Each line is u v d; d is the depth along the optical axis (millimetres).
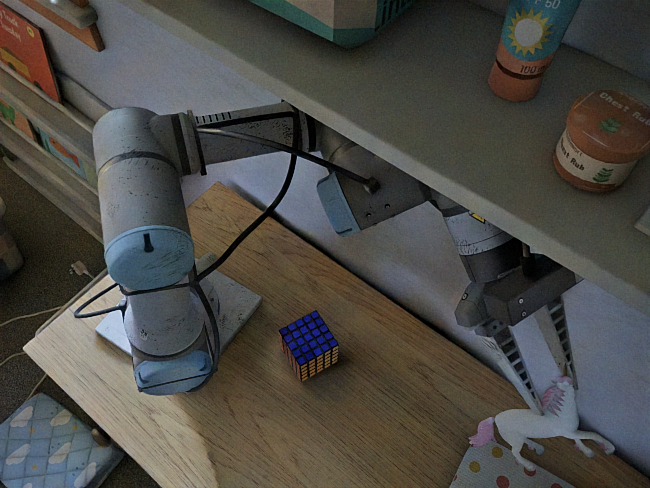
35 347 901
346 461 810
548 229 369
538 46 389
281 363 888
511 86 422
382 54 460
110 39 1015
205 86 906
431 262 823
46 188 1892
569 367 589
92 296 949
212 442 824
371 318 929
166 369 665
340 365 886
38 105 1361
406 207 549
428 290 882
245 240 1009
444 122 420
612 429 809
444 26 479
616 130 355
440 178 397
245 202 1053
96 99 1245
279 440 825
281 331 844
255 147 585
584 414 830
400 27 478
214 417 843
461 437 828
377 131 415
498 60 416
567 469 805
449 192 400
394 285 943
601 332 683
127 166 519
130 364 886
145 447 820
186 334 656
